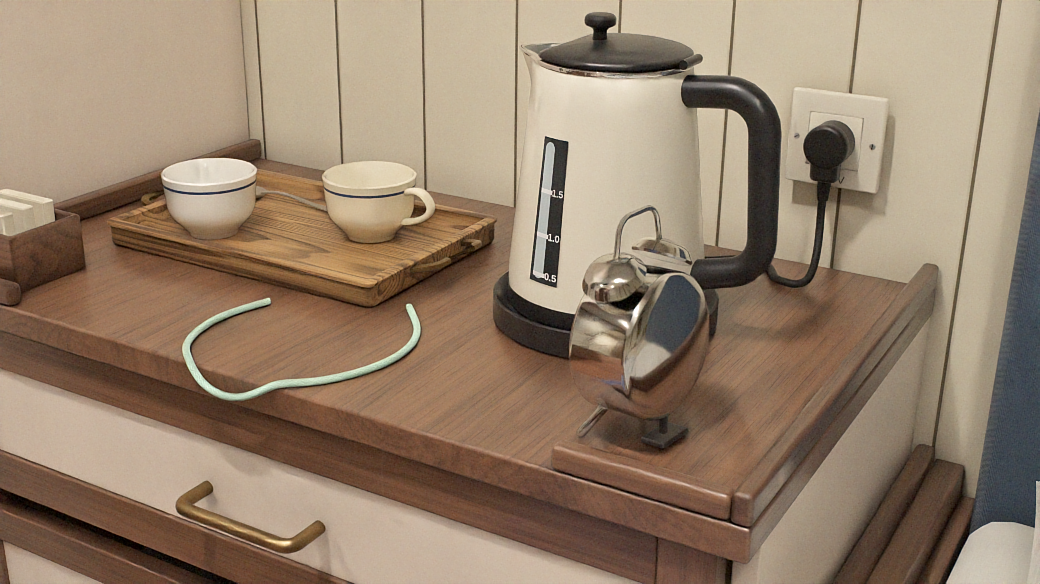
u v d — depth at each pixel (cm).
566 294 95.1
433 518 88.5
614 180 92.0
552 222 94.4
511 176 129.0
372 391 90.3
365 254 113.6
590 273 79.3
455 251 113.7
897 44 105.3
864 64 107.2
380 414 87.1
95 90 124.5
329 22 134.5
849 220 112.2
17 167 118.3
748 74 112.7
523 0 121.8
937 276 109.0
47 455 109.7
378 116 135.2
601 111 90.8
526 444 83.3
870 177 108.0
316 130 140.2
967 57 102.8
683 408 88.3
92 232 121.0
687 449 82.9
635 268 78.5
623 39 95.2
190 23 133.8
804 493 84.2
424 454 85.3
